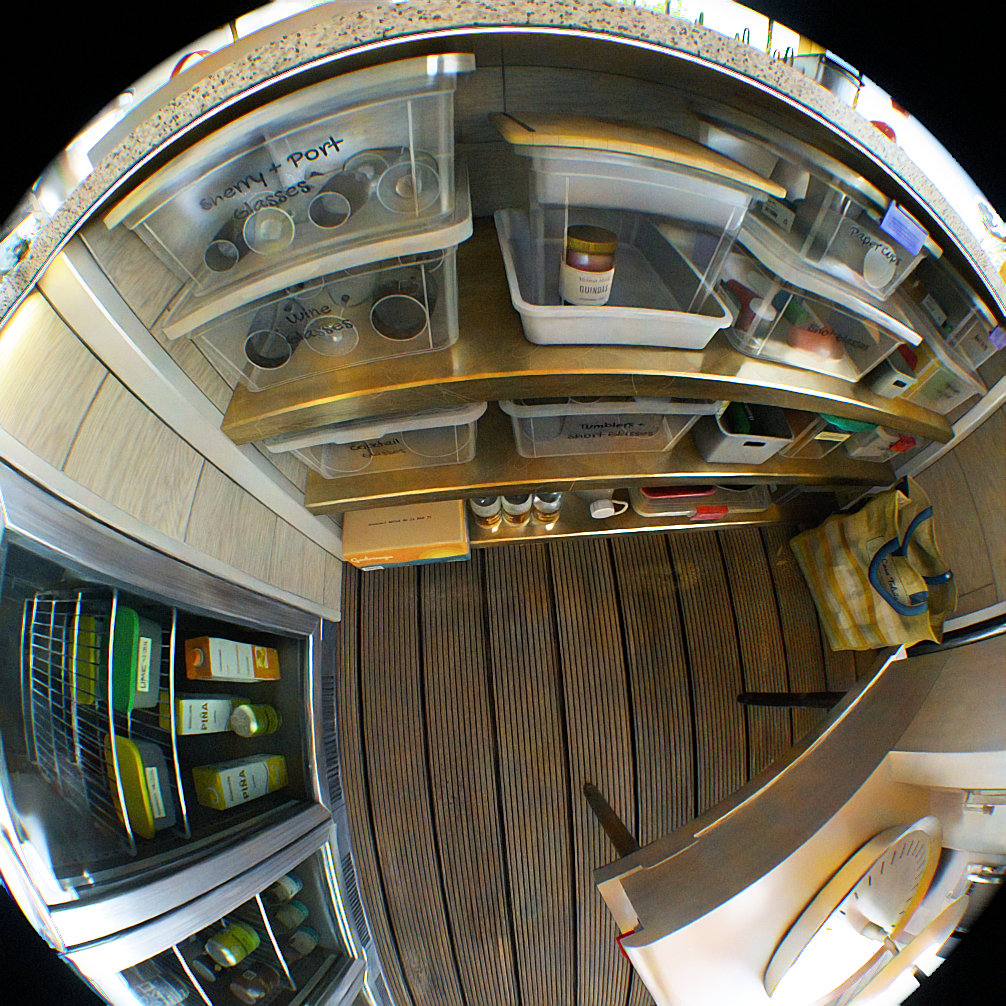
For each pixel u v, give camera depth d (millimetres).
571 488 630
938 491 471
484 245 471
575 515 866
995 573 281
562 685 795
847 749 247
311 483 619
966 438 337
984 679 116
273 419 379
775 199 201
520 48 88
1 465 82
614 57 87
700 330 340
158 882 157
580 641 822
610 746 744
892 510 472
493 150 379
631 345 379
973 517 354
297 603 658
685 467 602
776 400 390
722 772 700
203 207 134
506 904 619
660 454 612
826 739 296
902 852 112
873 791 176
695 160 147
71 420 169
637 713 764
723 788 686
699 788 692
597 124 200
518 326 392
